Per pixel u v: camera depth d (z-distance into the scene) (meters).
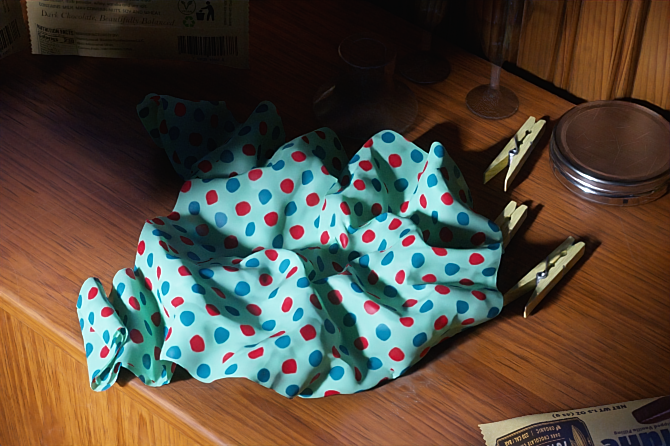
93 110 1.101
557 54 1.131
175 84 1.123
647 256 1.010
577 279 0.994
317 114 1.102
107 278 0.986
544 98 1.120
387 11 1.190
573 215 1.035
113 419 1.004
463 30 1.180
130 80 1.125
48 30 1.120
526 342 0.956
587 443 0.877
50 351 1.009
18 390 1.079
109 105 1.105
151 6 1.103
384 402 0.920
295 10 1.187
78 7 1.105
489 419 0.913
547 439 0.879
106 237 1.012
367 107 1.109
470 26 1.170
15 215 1.025
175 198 1.039
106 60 1.140
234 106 1.107
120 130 1.086
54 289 0.979
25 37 1.143
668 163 1.040
